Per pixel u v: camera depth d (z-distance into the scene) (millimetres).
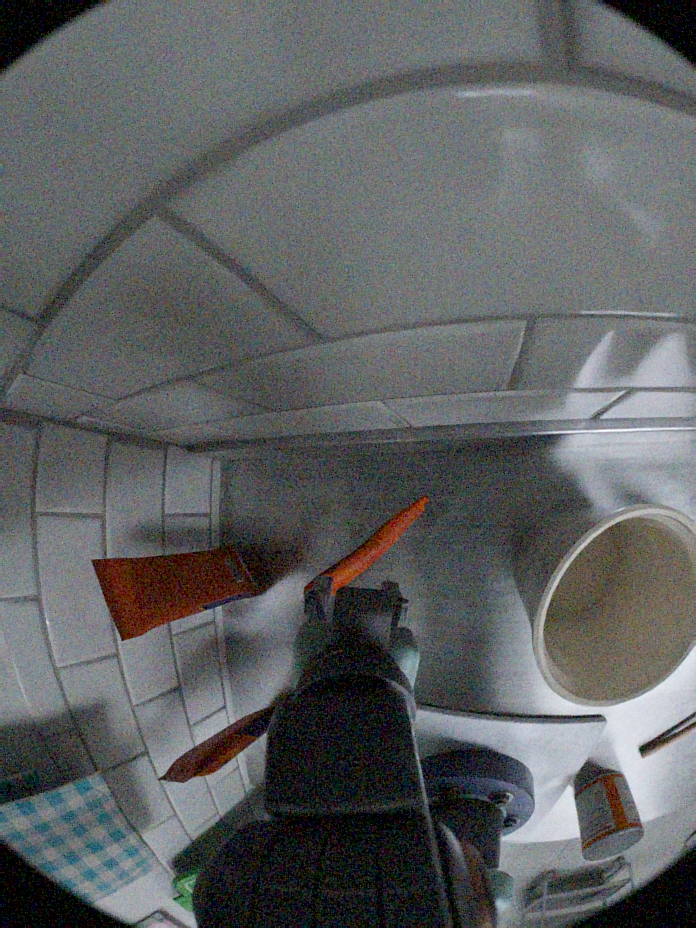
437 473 298
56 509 194
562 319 82
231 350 112
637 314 65
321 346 115
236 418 227
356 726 60
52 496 191
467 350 111
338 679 87
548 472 257
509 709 230
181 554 284
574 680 121
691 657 151
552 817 156
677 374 96
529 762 194
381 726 59
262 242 57
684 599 104
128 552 263
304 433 277
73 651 177
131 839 82
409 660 111
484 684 247
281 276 70
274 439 302
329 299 82
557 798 161
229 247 58
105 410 185
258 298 82
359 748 53
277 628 344
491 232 51
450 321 94
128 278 61
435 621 279
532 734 204
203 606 261
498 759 201
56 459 197
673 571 122
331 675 87
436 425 239
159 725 236
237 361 127
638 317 69
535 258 56
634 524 160
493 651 251
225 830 234
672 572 124
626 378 114
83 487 223
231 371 134
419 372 135
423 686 270
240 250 59
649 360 91
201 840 185
